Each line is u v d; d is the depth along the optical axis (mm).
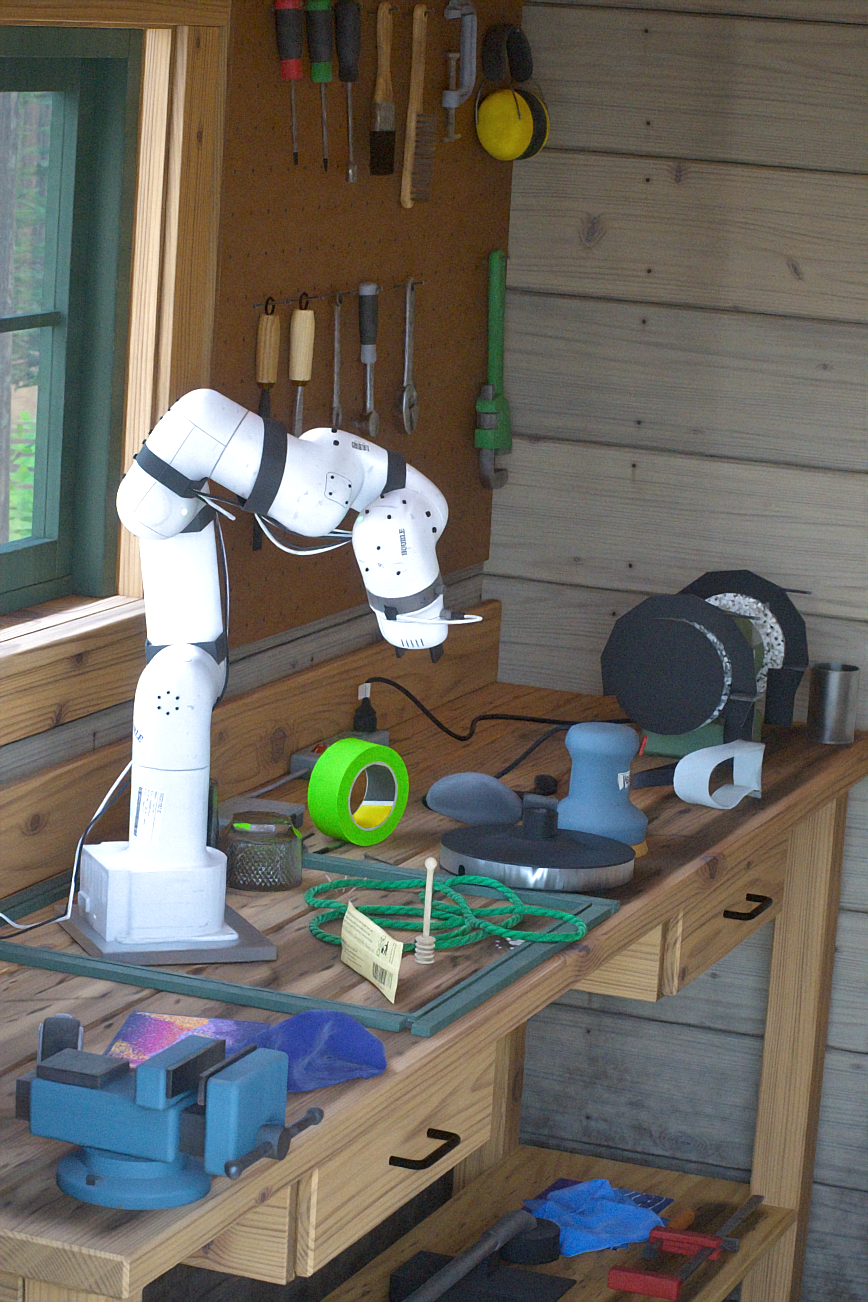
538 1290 4334
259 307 4137
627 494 4934
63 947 3494
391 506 3428
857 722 4854
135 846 3501
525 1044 5119
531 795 4044
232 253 4046
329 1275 4800
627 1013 5053
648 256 4870
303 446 3433
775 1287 4868
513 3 4807
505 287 4963
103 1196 2744
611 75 4851
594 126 4872
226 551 4135
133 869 3461
